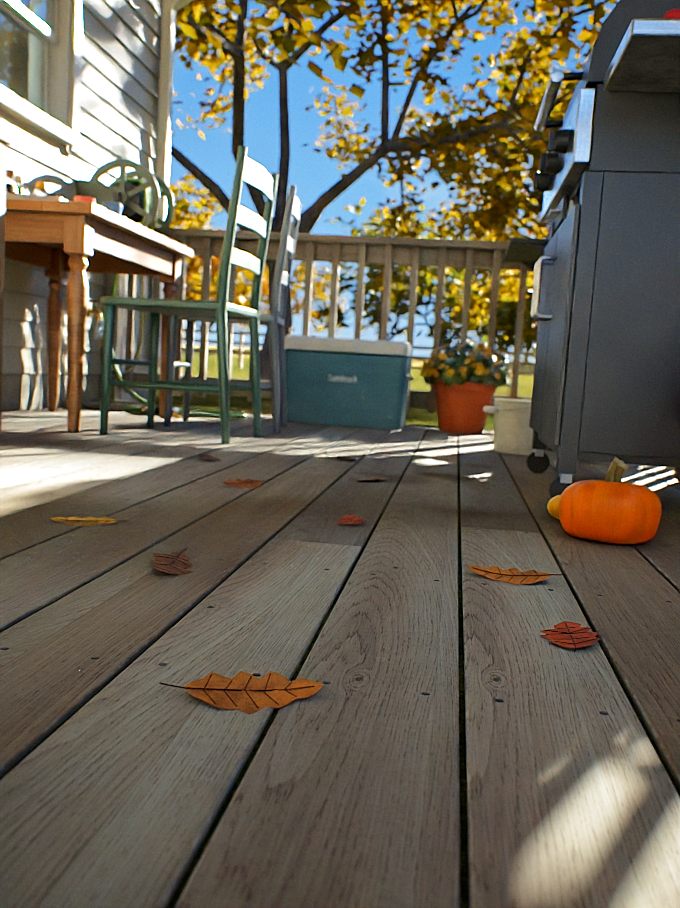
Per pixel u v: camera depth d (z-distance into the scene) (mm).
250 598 986
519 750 627
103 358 2834
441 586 1095
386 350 3897
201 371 4467
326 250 4353
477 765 598
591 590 1123
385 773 578
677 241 1777
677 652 882
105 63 4323
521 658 833
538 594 1085
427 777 576
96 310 4298
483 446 3322
